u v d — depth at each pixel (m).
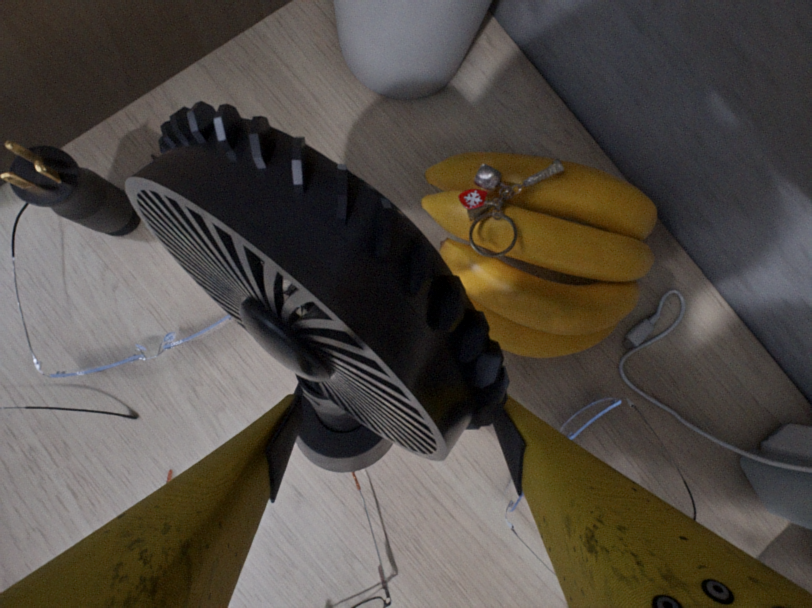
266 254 0.076
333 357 0.107
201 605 0.067
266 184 0.082
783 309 0.352
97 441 0.301
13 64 0.308
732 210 0.329
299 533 0.315
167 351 0.313
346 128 0.350
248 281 0.104
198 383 0.314
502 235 0.277
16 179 0.228
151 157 0.325
